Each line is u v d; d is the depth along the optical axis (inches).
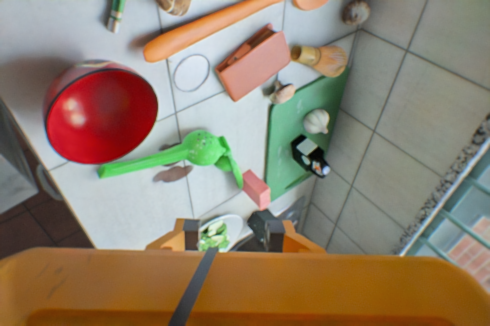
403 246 31.73
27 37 12.84
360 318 4.71
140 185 21.67
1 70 12.98
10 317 4.41
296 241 7.01
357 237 38.25
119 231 23.20
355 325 4.63
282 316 4.69
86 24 13.83
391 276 5.49
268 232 7.51
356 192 34.96
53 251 5.84
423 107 24.60
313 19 22.04
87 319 4.57
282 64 21.07
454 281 5.42
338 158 34.96
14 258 5.52
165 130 20.07
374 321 4.71
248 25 19.04
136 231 24.37
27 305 4.64
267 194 27.57
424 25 22.01
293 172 33.22
